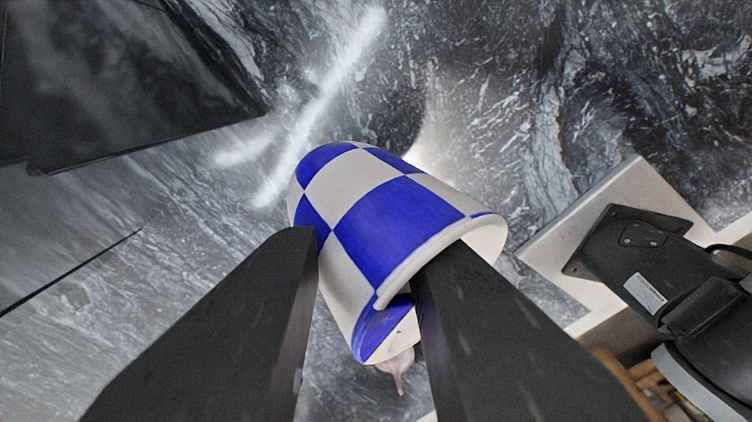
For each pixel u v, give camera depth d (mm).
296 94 234
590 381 54
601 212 263
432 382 74
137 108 123
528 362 57
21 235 103
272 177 271
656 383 1407
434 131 244
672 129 235
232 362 57
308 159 136
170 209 293
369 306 83
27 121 84
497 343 61
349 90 231
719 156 244
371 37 213
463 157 254
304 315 83
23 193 80
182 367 56
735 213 270
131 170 126
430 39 212
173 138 131
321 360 406
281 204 285
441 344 65
